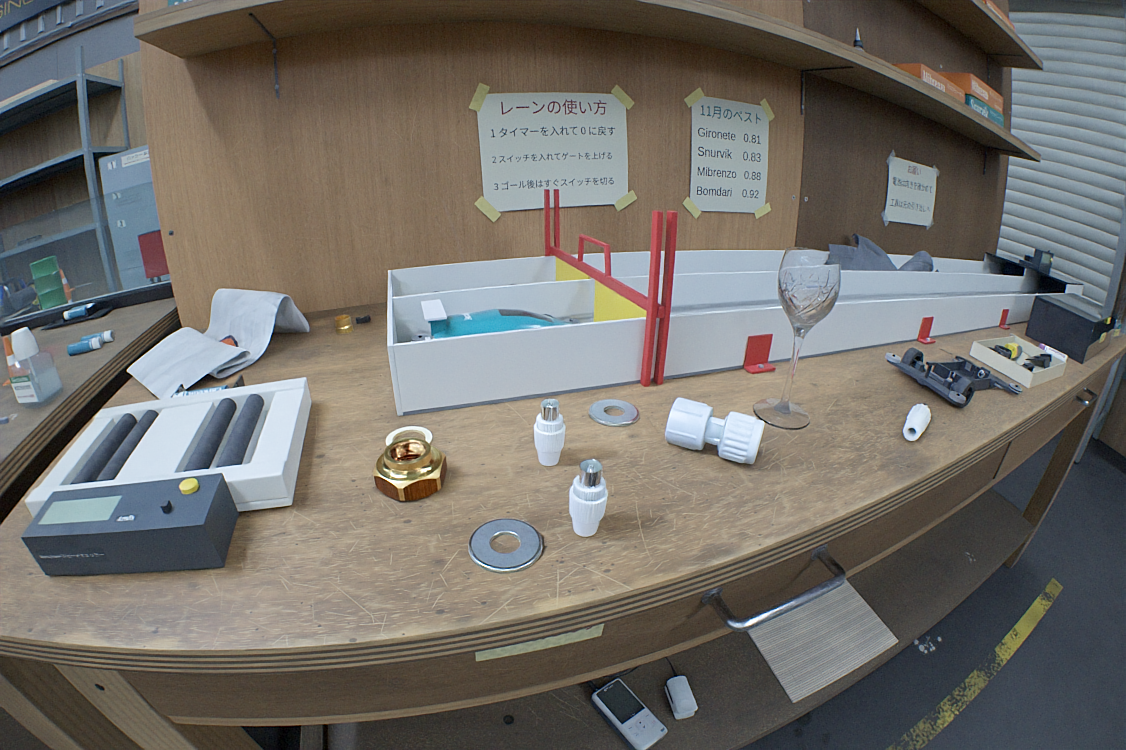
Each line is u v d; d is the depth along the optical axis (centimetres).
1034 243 139.0
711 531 21.3
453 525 23.0
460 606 18.5
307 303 58.2
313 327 52.0
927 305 40.9
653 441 28.8
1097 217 96.9
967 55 57.6
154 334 52.4
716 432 26.2
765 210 65.2
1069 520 81.7
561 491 25.1
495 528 22.4
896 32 54.2
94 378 38.4
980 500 84.9
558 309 45.0
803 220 67.6
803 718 64.3
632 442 28.9
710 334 35.6
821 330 38.2
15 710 21.2
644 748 52.1
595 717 59.9
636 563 20.0
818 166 63.8
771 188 64.0
